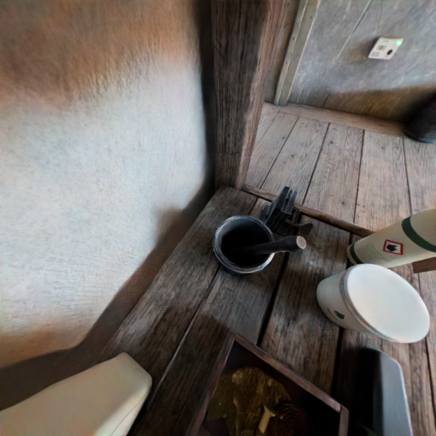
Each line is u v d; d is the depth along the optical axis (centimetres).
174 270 34.4
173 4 19.6
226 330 28.3
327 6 84.5
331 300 26.2
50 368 26.6
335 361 26.4
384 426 19.6
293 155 88.3
